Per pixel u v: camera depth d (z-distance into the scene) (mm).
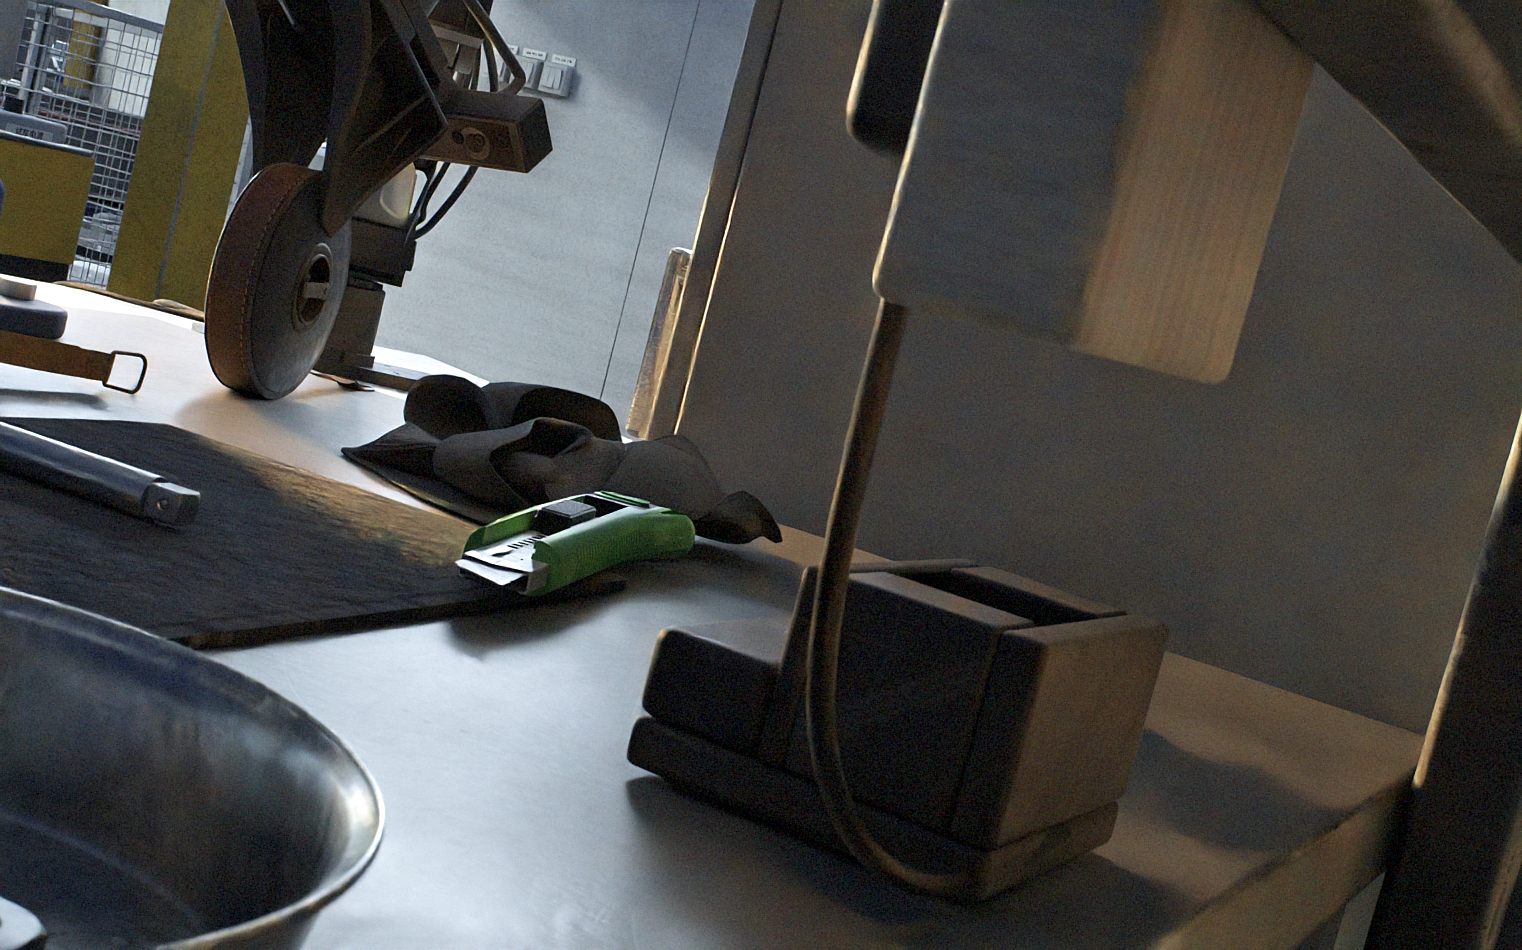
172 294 2743
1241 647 944
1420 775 694
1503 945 2284
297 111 934
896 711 412
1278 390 939
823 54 1057
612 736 474
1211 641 950
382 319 6220
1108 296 271
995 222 271
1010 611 471
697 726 435
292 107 930
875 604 415
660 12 5777
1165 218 284
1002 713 402
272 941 209
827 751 341
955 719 406
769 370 1066
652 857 390
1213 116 291
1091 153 265
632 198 5803
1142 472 969
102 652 294
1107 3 265
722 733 432
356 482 746
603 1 5870
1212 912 463
